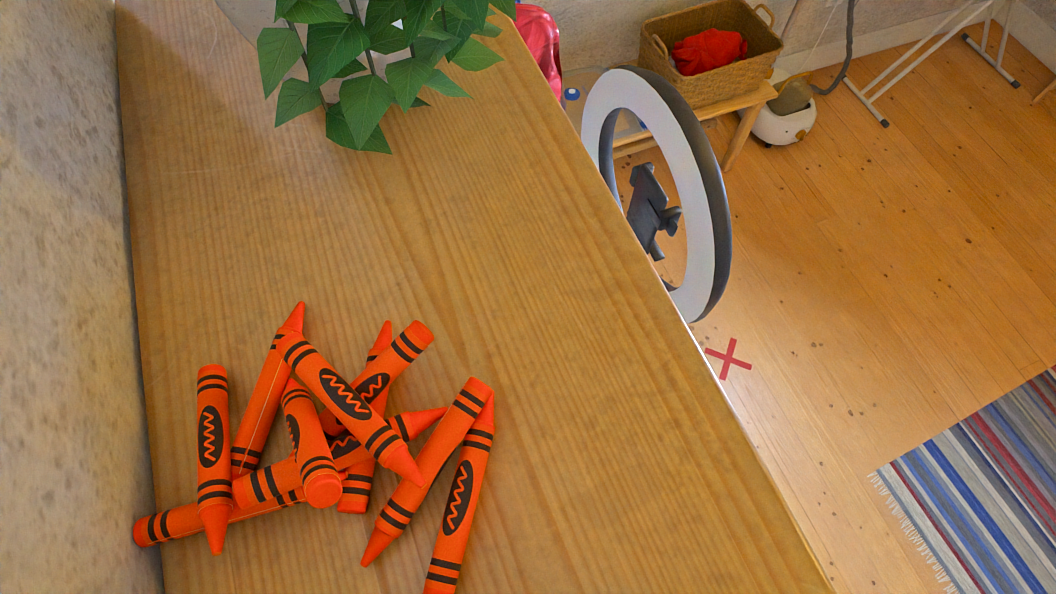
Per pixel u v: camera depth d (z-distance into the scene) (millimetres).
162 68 410
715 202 527
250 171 367
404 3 297
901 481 1886
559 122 391
